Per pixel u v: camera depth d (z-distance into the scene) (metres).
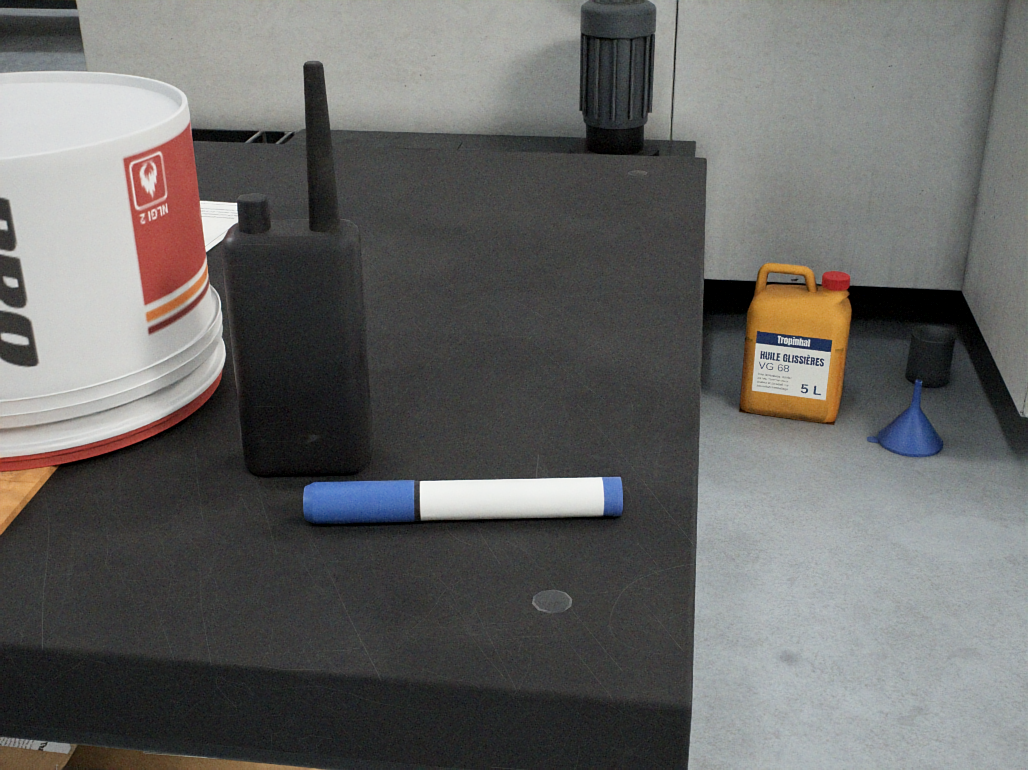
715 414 2.428
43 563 0.517
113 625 0.479
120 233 0.563
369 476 0.580
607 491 0.537
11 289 0.544
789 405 2.388
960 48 2.411
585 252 0.849
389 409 0.641
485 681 0.448
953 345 2.503
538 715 0.446
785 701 1.677
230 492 0.567
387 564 0.515
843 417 2.413
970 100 2.450
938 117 2.472
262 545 0.528
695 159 1.051
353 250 0.535
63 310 0.557
